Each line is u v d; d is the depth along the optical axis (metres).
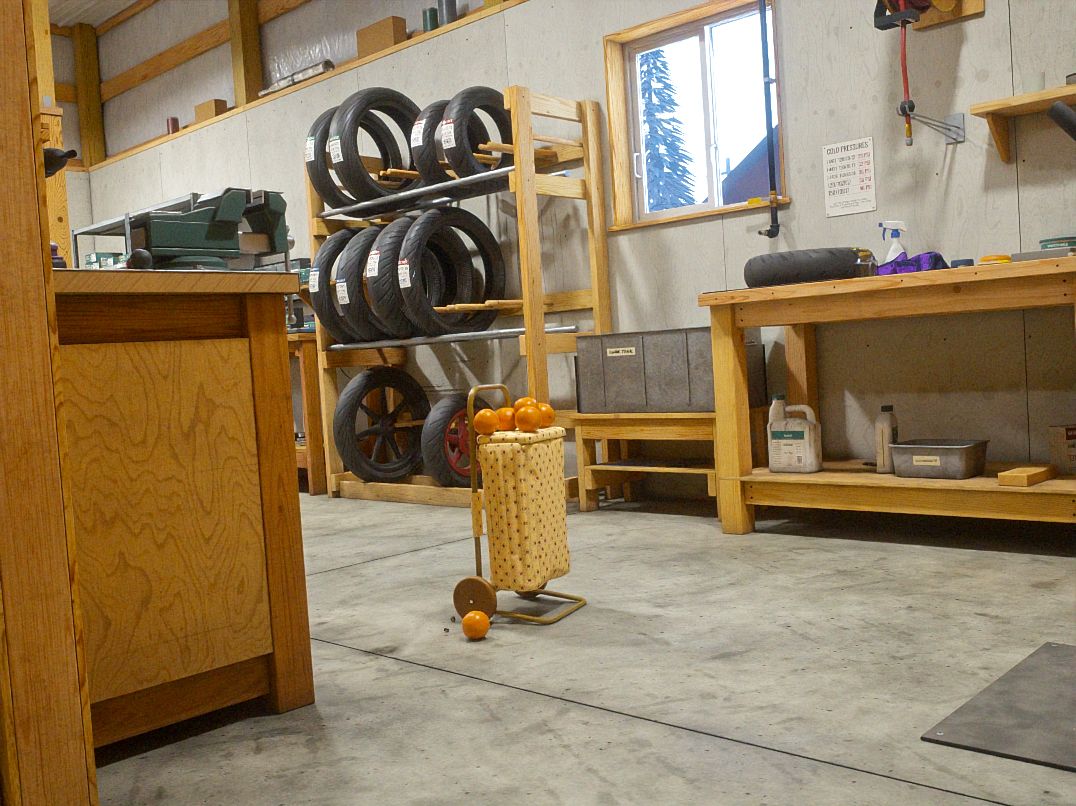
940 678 2.088
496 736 1.929
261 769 1.838
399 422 5.564
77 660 1.457
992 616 2.510
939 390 3.877
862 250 3.657
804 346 4.135
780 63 4.220
